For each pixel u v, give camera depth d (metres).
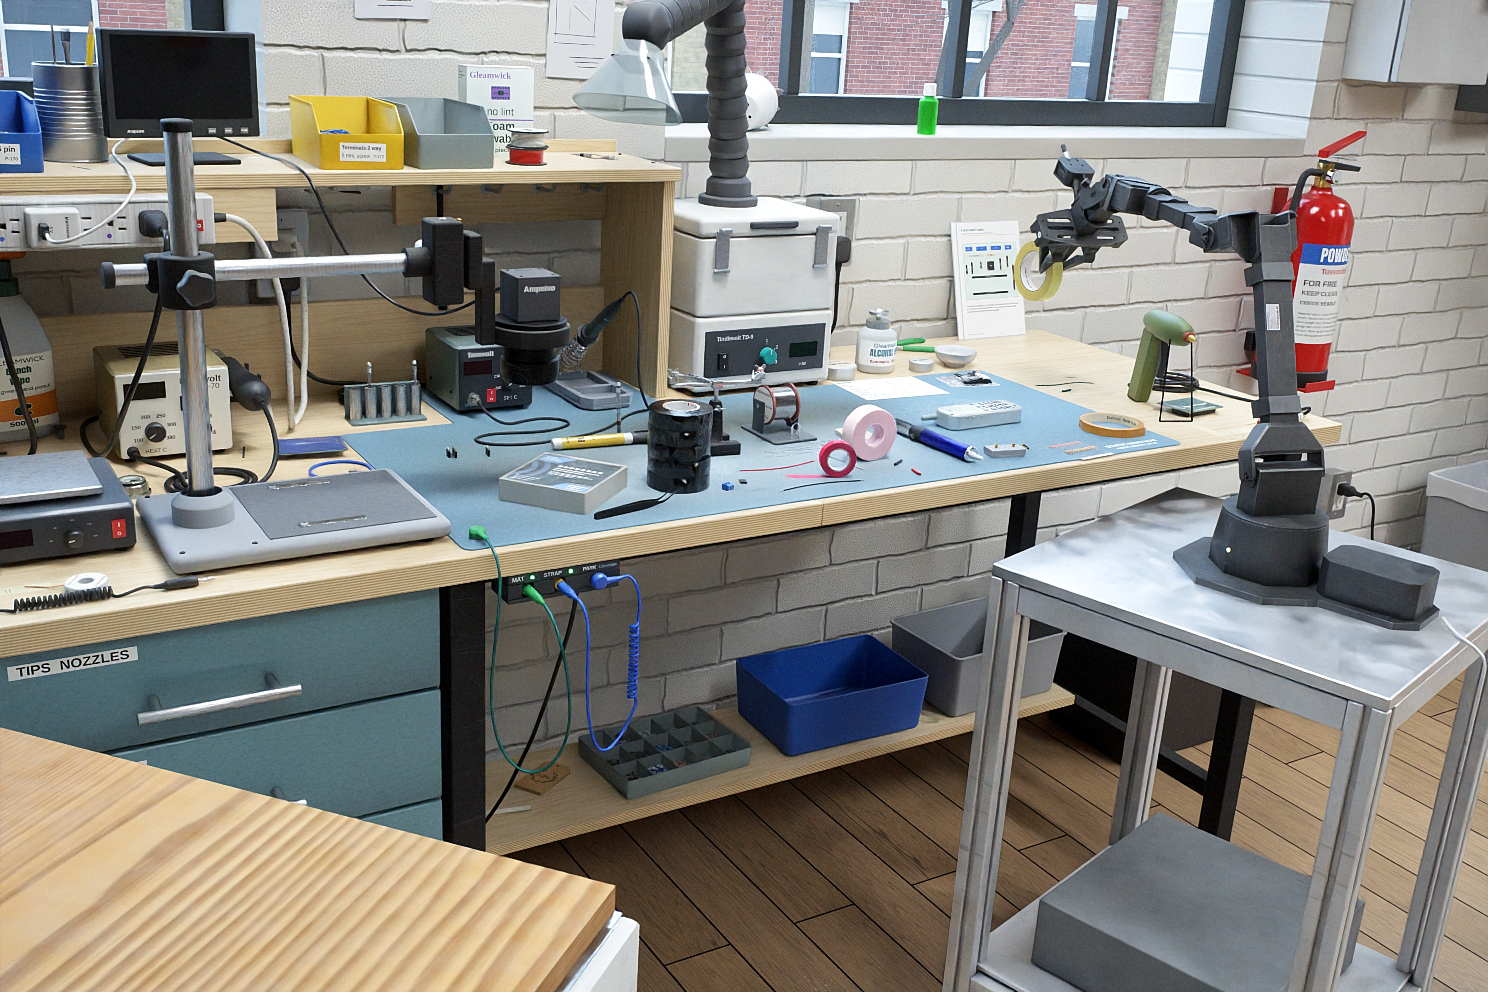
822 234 2.145
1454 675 1.658
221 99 1.775
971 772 1.869
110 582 1.381
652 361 2.113
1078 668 2.862
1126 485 3.038
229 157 1.798
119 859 0.982
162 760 1.418
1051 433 2.049
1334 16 2.934
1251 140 2.915
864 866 2.428
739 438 1.941
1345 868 1.547
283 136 1.949
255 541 1.431
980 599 2.756
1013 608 1.772
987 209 2.618
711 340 2.105
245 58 1.779
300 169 1.749
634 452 1.856
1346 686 1.506
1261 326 1.753
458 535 1.543
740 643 2.626
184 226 1.380
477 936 0.926
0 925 0.908
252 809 1.050
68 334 1.843
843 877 2.394
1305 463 1.765
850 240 2.392
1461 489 3.392
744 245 2.087
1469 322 3.501
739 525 1.663
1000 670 1.804
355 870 0.986
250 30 1.947
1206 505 2.041
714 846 2.460
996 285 2.641
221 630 1.409
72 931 0.907
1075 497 2.968
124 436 1.692
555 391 2.097
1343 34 2.964
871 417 1.856
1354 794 1.524
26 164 1.607
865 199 2.473
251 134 1.811
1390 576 1.659
